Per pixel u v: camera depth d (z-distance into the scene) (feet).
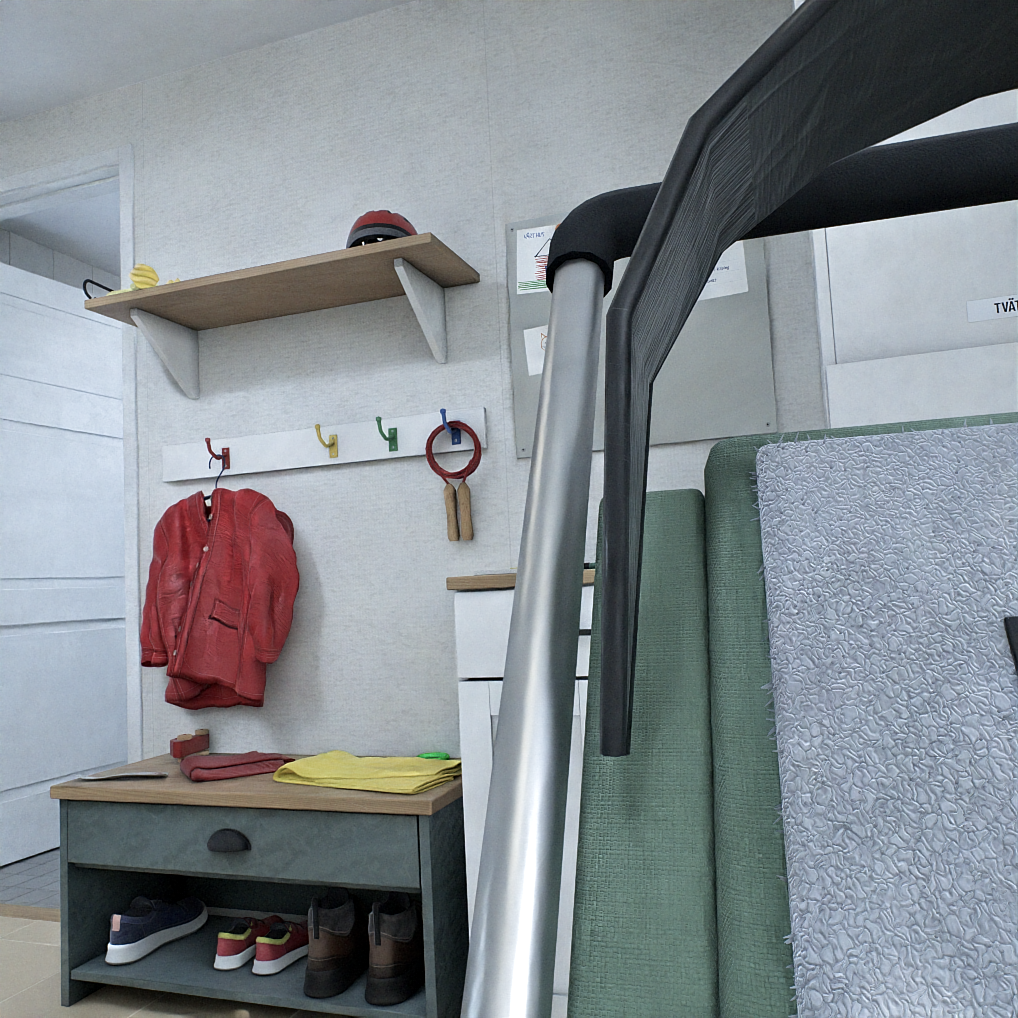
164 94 7.855
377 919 5.456
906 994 0.690
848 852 0.763
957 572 0.897
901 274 4.185
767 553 0.973
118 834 6.061
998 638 0.844
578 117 6.520
